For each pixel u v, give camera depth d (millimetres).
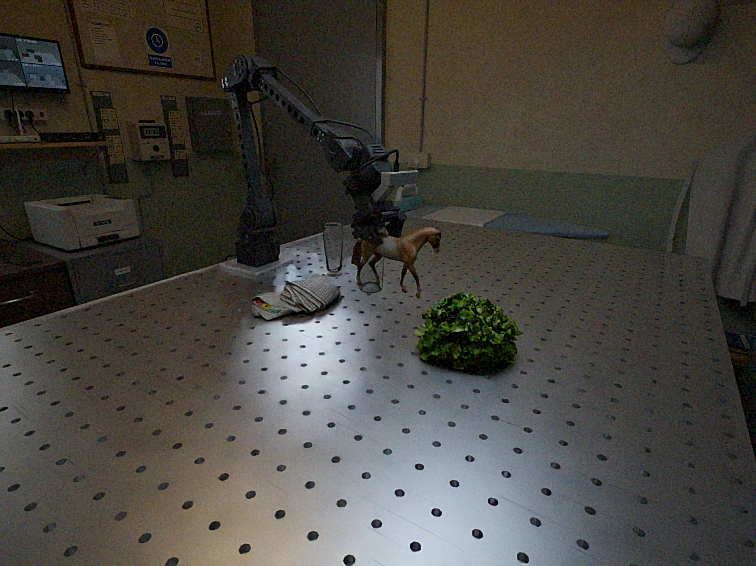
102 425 631
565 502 510
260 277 1243
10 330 913
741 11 1630
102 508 496
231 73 1116
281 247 1546
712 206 1794
